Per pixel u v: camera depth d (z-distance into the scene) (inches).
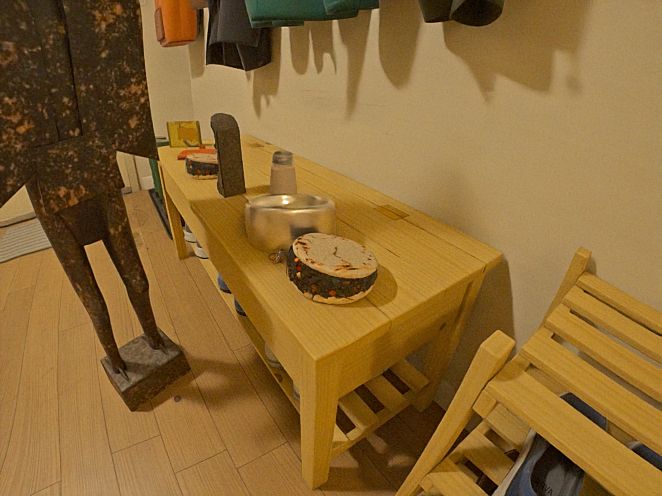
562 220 16.18
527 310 19.56
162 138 66.12
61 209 16.93
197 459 23.91
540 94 15.03
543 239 17.51
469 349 24.79
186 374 31.58
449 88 19.89
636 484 6.13
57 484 19.78
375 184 29.09
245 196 26.34
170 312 39.58
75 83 14.77
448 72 19.51
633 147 11.74
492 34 15.97
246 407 28.79
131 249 23.20
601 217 14.12
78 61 14.31
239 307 31.80
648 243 12.19
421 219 23.45
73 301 39.91
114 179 19.23
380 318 14.30
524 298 19.58
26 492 19.05
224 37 32.68
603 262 14.54
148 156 21.16
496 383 9.36
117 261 22.67
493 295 21.68
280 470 23.71
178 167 33.54
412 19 20.16
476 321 23.55
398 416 28.30
